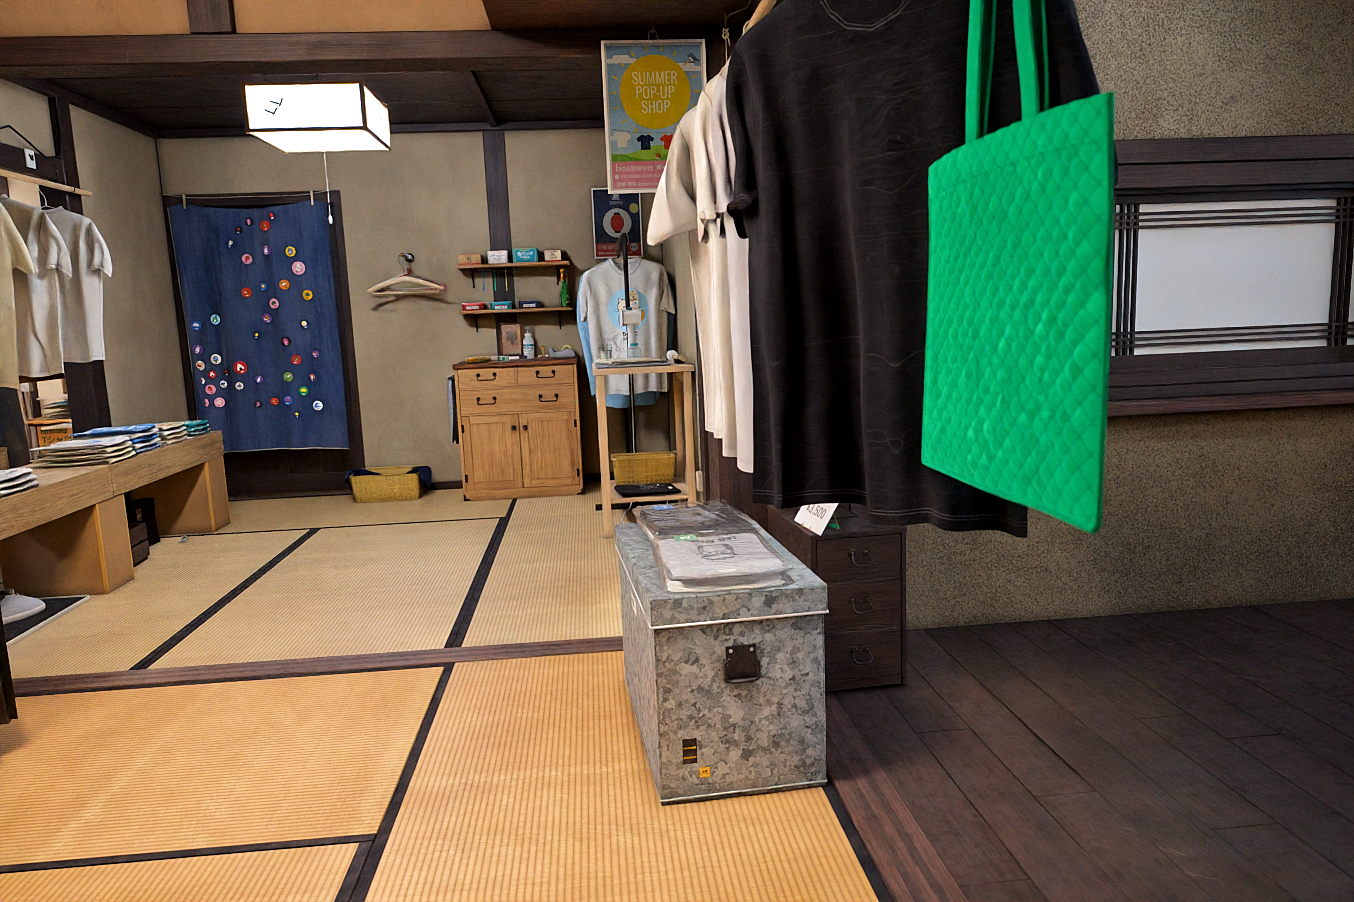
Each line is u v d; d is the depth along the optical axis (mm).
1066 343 789
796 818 1859
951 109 1152
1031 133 831
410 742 2264
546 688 2560
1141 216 2859
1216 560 2967
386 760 2176
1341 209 2898
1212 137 2747
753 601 1884
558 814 1909
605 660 2750
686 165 1989
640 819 1878
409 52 2515
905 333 1234
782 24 1318
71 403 4439
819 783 1975
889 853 1719
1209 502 2935
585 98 4902
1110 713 2267
